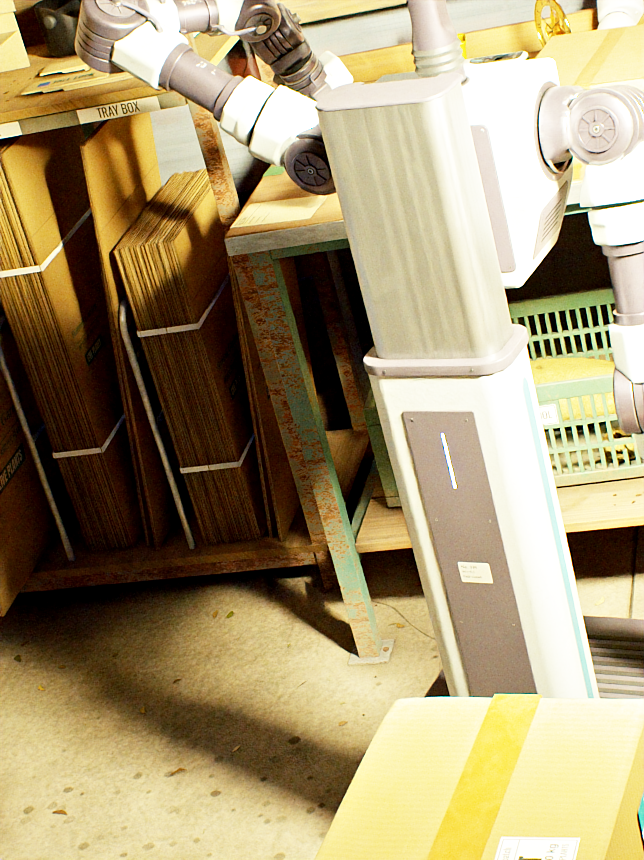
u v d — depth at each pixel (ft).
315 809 9.747
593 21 11.210
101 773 10.542
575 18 11.224
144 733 10.807
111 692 11.310
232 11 8.291
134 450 11.831
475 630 7.943
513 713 5.452
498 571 7.710
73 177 11.925
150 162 11.953
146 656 11.596
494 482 7.483
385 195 7.061
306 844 9.499
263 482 11.653
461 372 7.264
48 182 11.527
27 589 12.329
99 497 12.084
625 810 5.025
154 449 12.009
